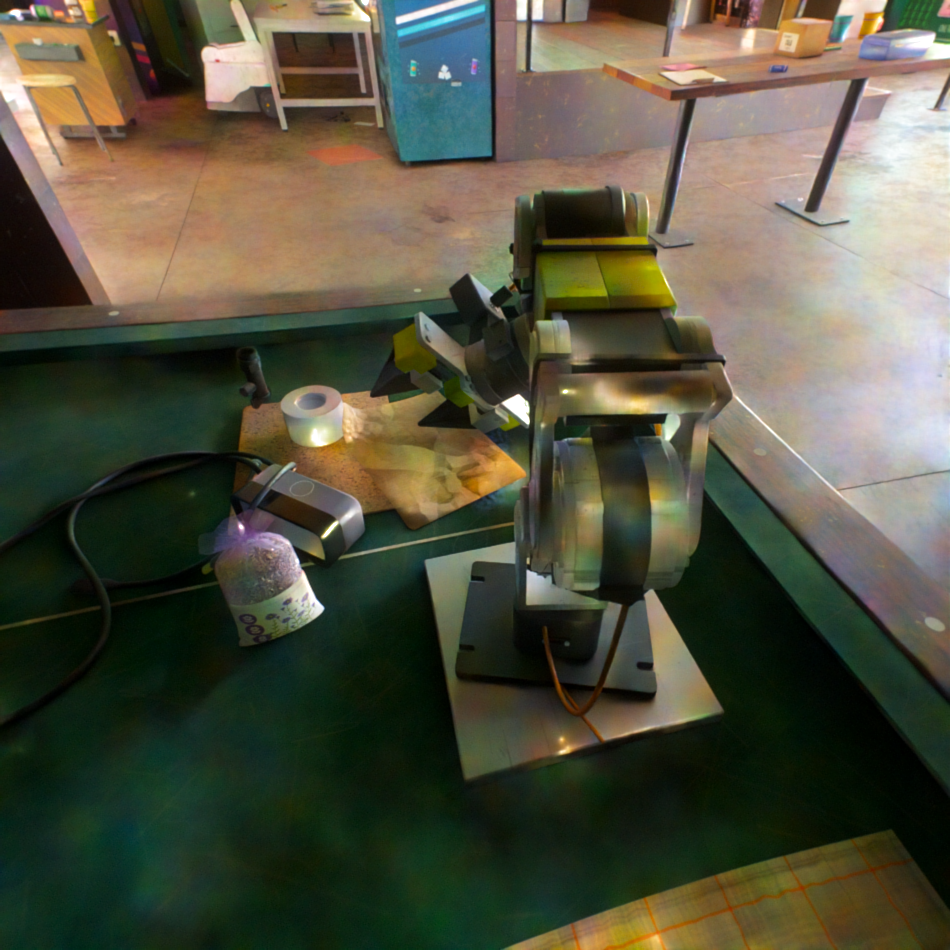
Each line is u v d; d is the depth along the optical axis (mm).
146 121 5357
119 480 760
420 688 542
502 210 3895
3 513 718
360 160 4716
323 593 623
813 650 576
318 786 484
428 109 4413
